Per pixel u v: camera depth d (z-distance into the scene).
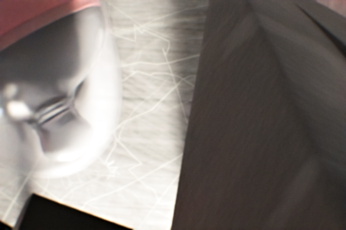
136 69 0.370
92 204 0.356
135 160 0.361
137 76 0.370
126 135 0.363
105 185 0.358
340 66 0.051
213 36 0.054
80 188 0.357
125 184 0.359
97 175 0.359
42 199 0.081
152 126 0.365
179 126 0.365
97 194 0.357
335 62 0.050
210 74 0.050
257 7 0.051
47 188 0.357
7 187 0.356
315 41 0.051
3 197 0.355
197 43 0.374
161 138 0.364
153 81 0.369
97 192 0.357
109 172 0.360
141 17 0.376
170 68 0.371
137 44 0.373
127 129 0.364
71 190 0.357
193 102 0.050
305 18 0.056
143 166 0.361
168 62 0.372
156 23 0.375
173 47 0.373
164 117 0.366
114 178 0.359
